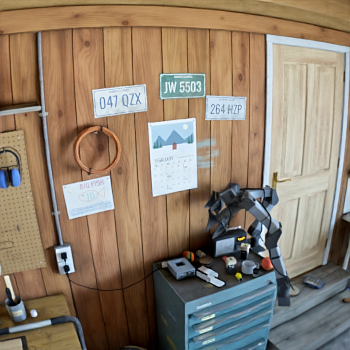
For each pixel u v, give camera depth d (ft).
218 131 6.972
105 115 5.867
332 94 8.242
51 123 5.497
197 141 6.824
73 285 6.516
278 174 8.062
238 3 6.334
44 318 5.663
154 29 5.781
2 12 4.524
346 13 5.866
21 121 5.261
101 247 6.561
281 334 8.094
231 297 6.283
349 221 9.552
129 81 5.883
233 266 6.632
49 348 4.934
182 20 5.884
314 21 7.315
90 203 6.205
